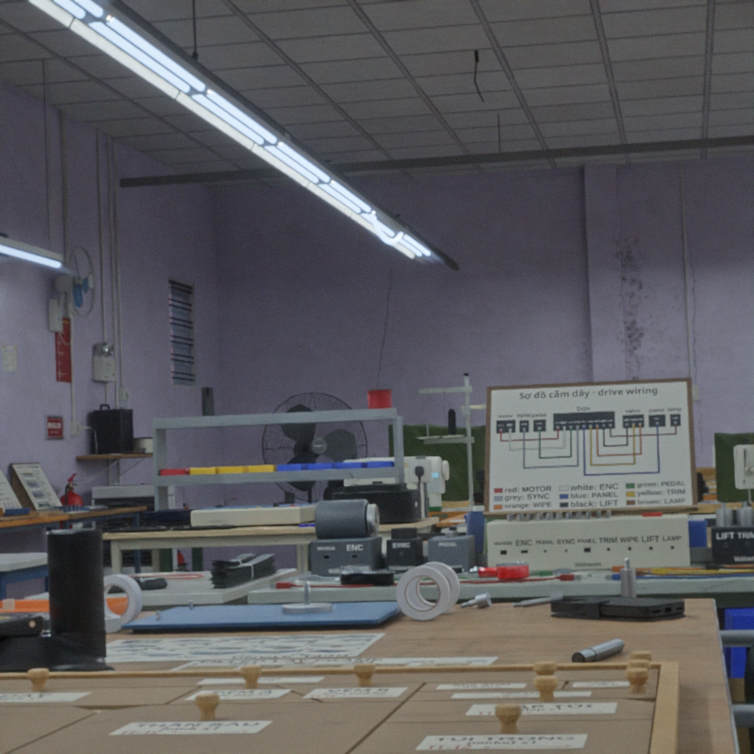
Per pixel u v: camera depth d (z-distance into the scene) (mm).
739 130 12993
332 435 9585
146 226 13000
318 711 1229
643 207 14283
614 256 14211
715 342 14144
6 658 1565
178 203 13861
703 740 1141
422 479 6851
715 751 1099
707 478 13631
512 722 1102
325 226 14744
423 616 2038
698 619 1931
